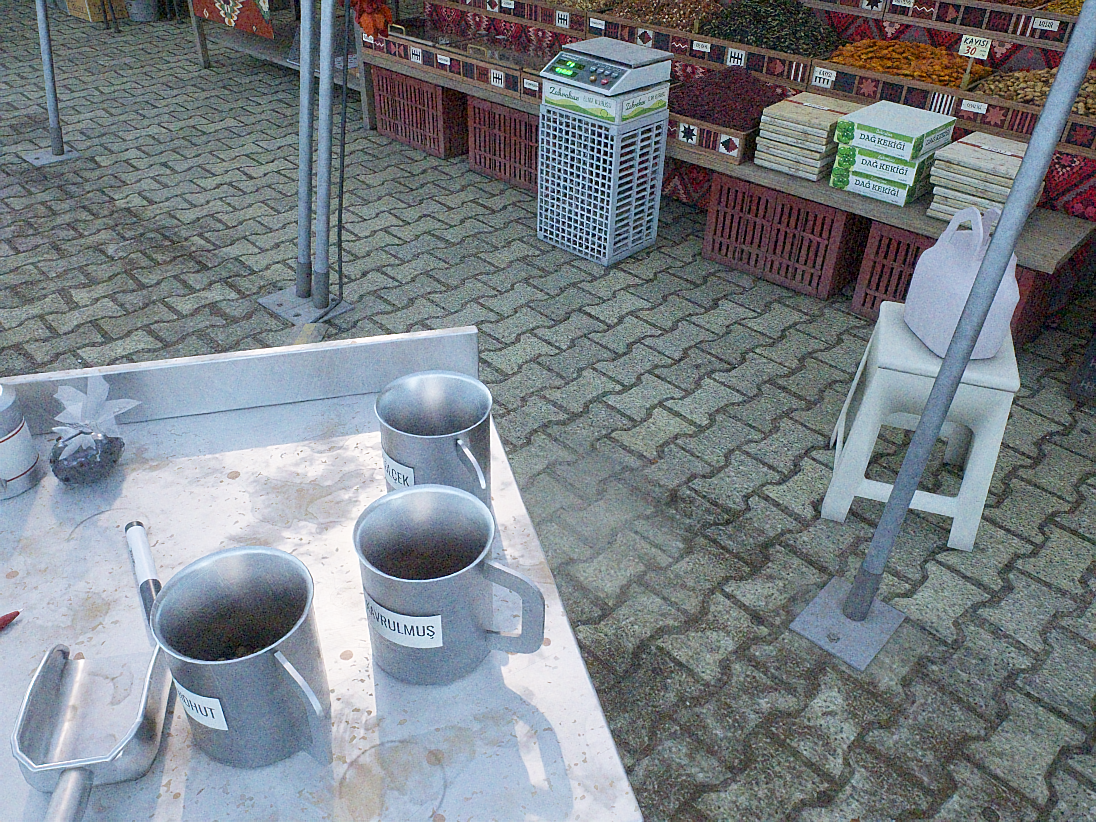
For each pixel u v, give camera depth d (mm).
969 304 1559
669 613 1897
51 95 3921
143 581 771
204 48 5308
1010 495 2254
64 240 3337
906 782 1586
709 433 2435
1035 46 3000
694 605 1917
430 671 695
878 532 1794
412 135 4252
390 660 700
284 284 3090
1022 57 3040
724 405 2554
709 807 1536
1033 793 1576
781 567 2020
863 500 2220
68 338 2758
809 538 2100
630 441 2395
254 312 2925
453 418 887
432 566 769
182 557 819
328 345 1000
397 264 3246
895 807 1546
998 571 2033
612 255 3260
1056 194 2783
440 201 3748
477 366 1065
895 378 1933
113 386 955
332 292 3055
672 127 3194
